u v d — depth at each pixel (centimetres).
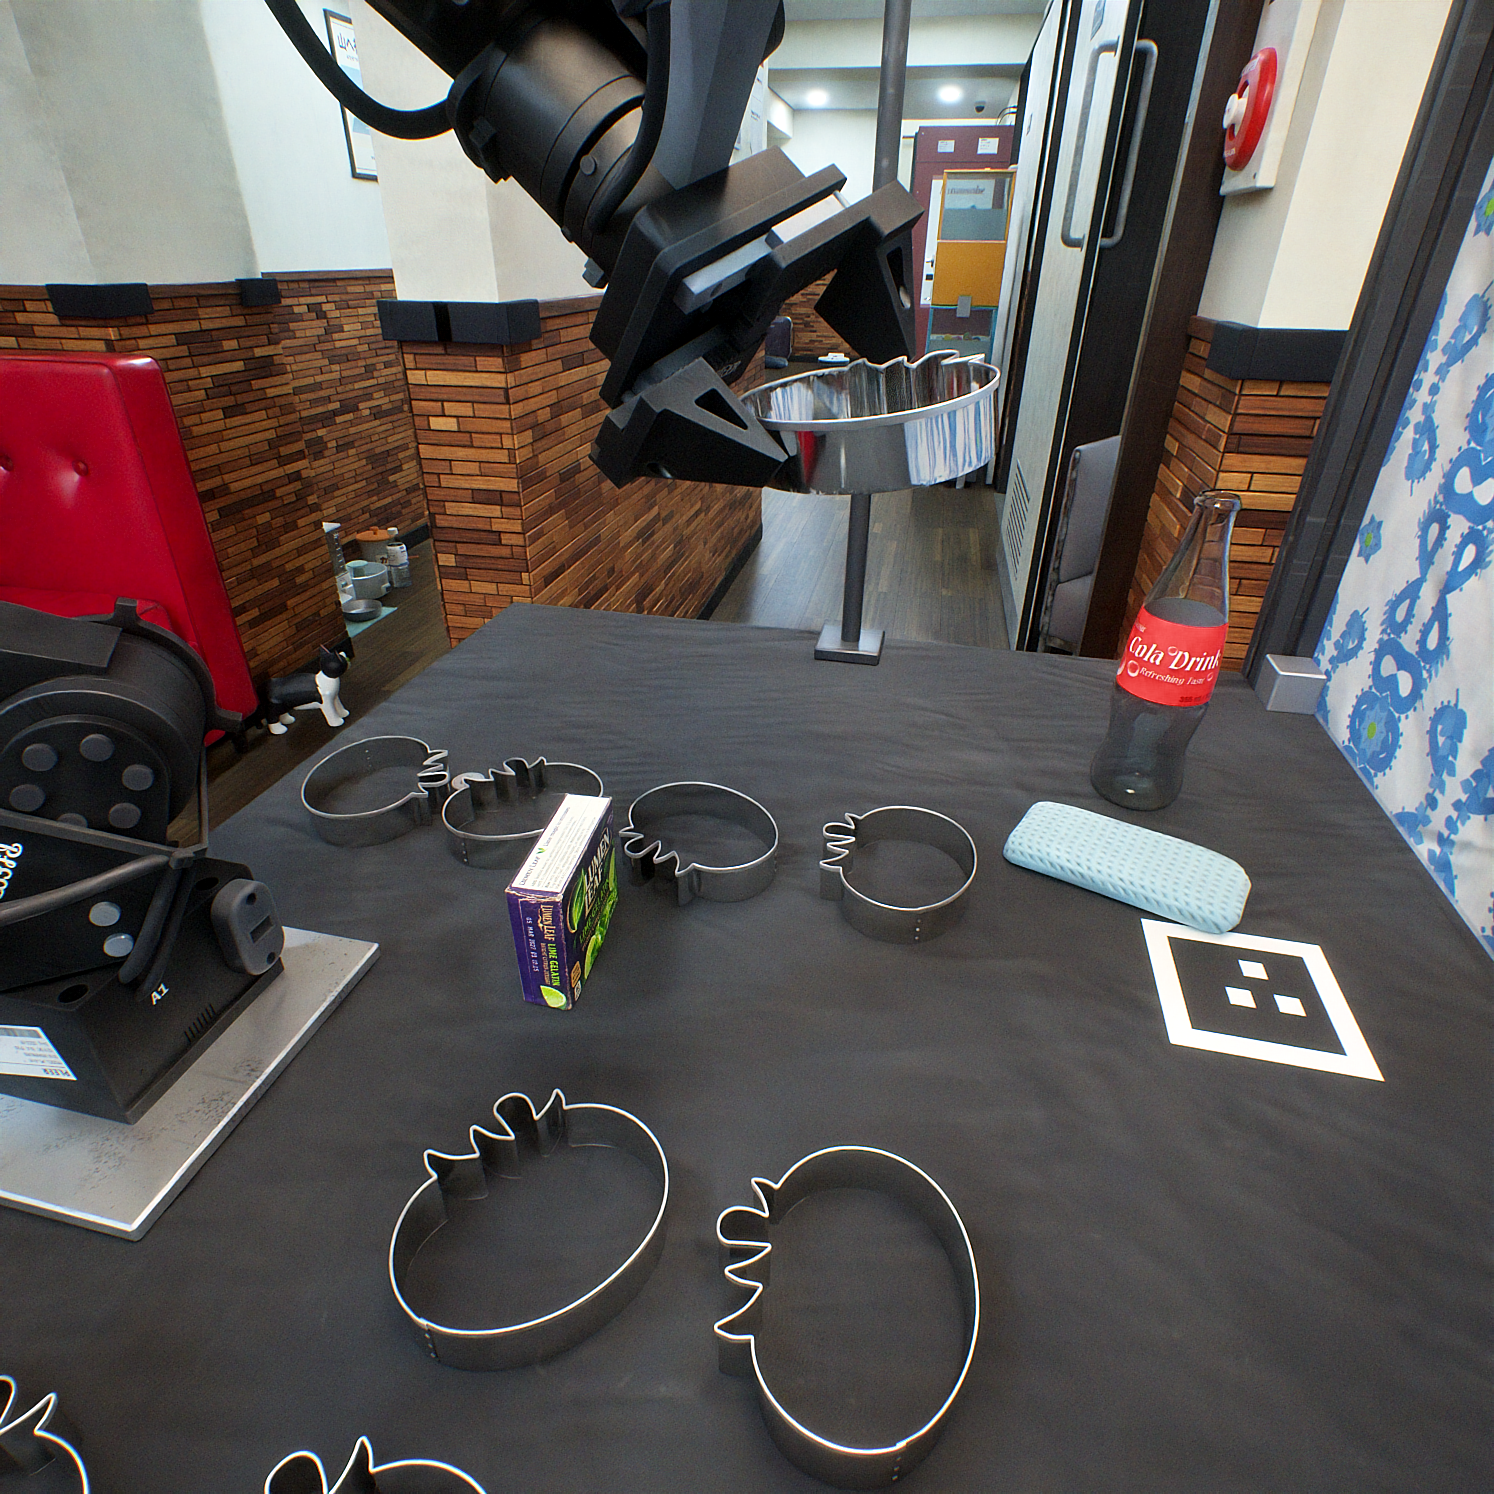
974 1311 29.5
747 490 334.3
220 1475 27.1
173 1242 33.4
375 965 46.3
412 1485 26.0
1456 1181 36.2
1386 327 62.4
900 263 34.5
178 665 37.1
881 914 47.5
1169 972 46.5
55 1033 34.6
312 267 284.6
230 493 209.0
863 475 29.5
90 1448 27.7
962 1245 31.7
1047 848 52.9
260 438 216.1
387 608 296.3
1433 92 57.9
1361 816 59.7
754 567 339.4
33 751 30.5
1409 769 57.9
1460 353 57.9
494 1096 39.3
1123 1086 40.2
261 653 224.8
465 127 31.7
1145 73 195.1
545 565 158.9
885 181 64.2
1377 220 98.6
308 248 281.9
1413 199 58.8
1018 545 278.9
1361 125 95.0
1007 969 46.6
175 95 183.4
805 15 503.4
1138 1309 31.7
